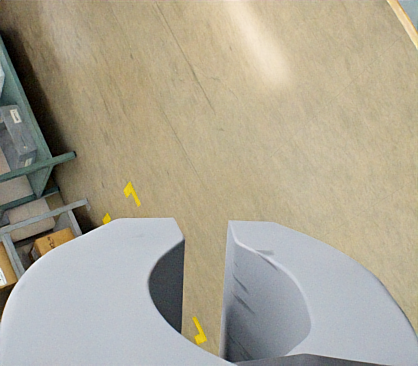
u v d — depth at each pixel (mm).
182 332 3209
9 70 3739
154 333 100
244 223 165
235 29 2103
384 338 101
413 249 1738
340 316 107
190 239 2823
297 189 2094
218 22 2168
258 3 1966
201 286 2875
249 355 143
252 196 2322
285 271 125
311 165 1999
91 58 3109
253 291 139
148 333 100
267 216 2282
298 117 1980
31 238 3965
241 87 2176
